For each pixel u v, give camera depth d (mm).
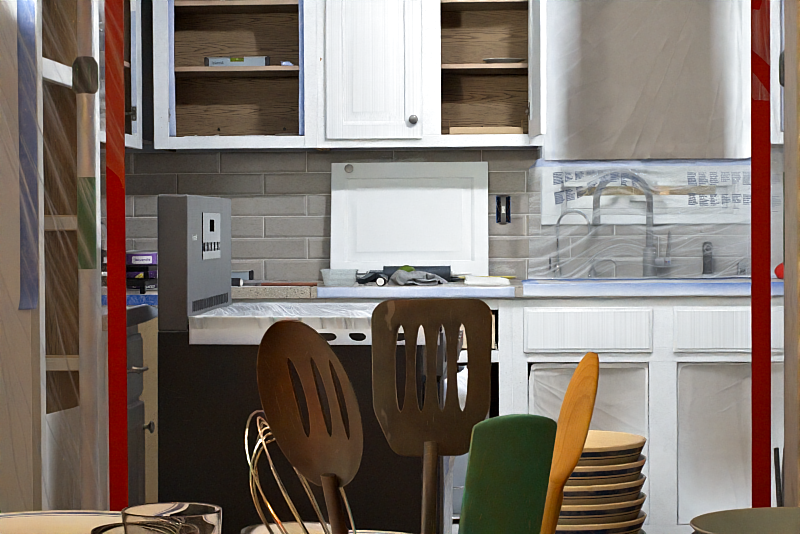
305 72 6694
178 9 6853
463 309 1248
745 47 6902
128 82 6657
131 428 4790
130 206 7041
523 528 1077
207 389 4528
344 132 6671
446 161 6978
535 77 6494
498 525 1068
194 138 6720
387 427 1240
